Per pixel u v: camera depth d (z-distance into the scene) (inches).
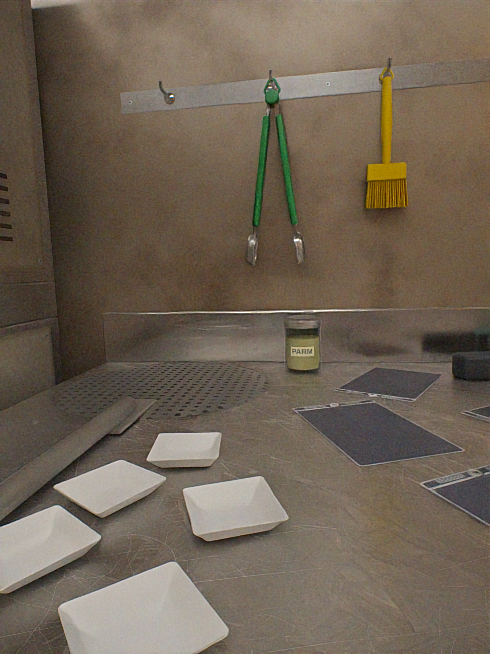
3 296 28.51
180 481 15.33
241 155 33.83
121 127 34.93
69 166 35.98
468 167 31.58
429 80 31.20
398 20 31.04
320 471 15.75
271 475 15.56
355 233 33.32
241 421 21.13
